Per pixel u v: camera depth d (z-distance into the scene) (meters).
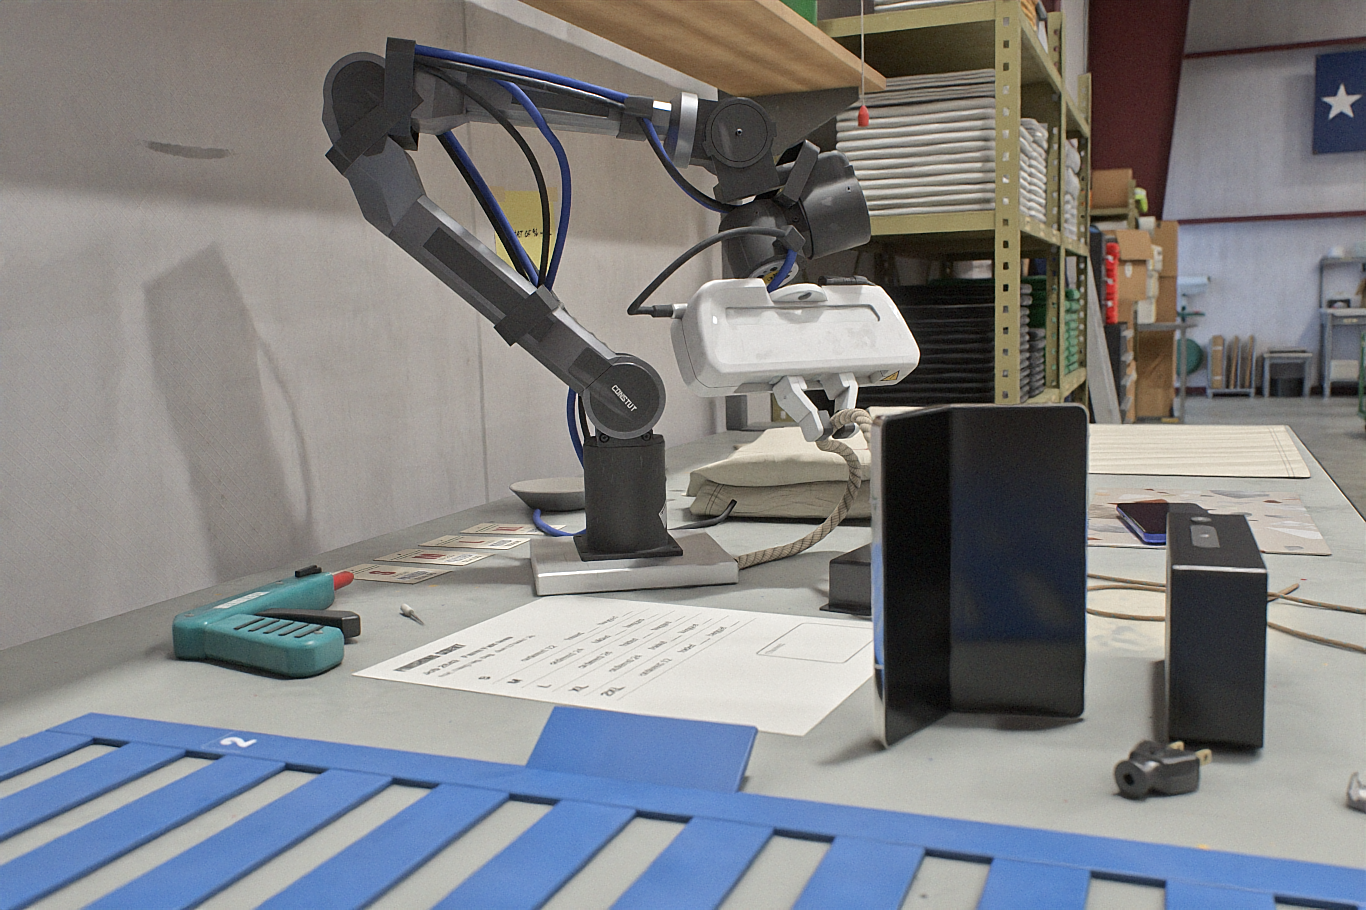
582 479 1.357
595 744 0.556
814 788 0.531
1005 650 0.610
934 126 2.274
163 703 0.677
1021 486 0.598
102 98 0.907
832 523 1.026
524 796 0.525
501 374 1.448
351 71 0.881
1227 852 0.450
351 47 1.177
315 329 1.135
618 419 0.930
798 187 0.937
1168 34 9.811
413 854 0.468
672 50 1.627
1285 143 12.967
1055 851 0.455
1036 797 0.514
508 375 1.463
